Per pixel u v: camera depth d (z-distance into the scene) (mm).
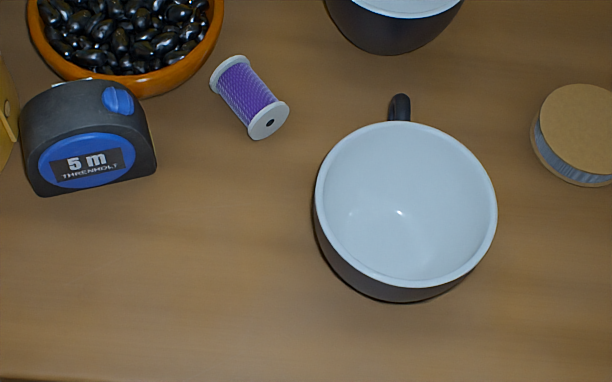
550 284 445
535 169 481
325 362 412
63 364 401
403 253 437
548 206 469
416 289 368
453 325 428
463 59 518
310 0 532
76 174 423
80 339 408
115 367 402
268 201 455
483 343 425
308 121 484
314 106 490
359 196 440
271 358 411
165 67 441
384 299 392
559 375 420
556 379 418
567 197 473
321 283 434
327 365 412
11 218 437
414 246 440
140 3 462
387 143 421
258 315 422
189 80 492
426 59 515
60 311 414
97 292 420
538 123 487
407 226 445
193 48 460
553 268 450
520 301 438
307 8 528
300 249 442
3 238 431
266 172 465
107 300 419
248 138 475
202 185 457
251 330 417
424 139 414
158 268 430
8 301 414
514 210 466
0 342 403
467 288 439
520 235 458
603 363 425
